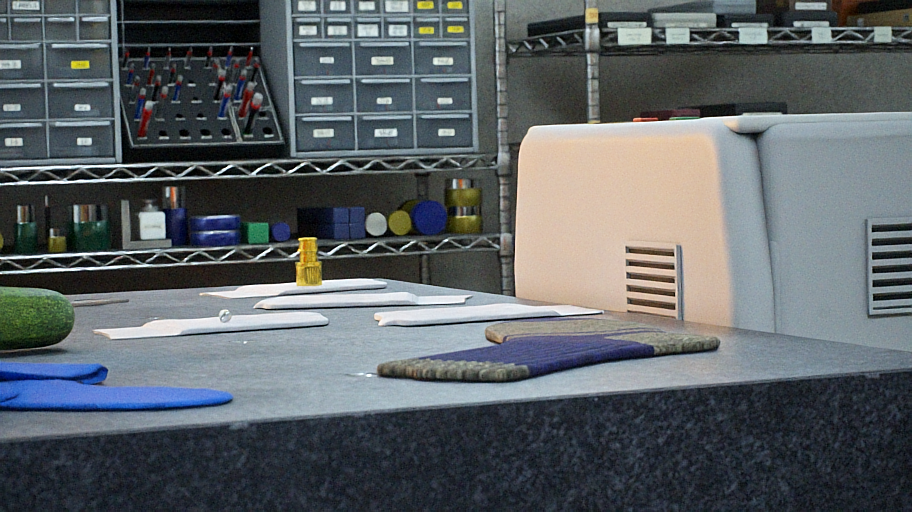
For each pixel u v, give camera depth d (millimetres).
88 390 1026
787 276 1340
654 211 1421
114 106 3712
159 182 4359
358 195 4526
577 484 987
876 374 1048
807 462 1035
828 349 1162
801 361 1103
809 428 1034
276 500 932
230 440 923
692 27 3987
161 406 969
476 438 967
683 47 4143
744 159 1337
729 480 1018
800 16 4137
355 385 1050
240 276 4433
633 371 1078
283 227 3835
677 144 1386
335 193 4506
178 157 3792
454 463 963
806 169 1342
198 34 4211
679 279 1389
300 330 1384
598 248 1504
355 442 945
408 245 3908
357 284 1768
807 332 1347
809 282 1346
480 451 968
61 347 1309
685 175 1378
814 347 1175
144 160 3773
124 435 905
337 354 1213
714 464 1015
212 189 4402
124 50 3929
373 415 947
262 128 3856
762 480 1025
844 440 1042
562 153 1553
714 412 1014
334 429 941
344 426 942
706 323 1360
